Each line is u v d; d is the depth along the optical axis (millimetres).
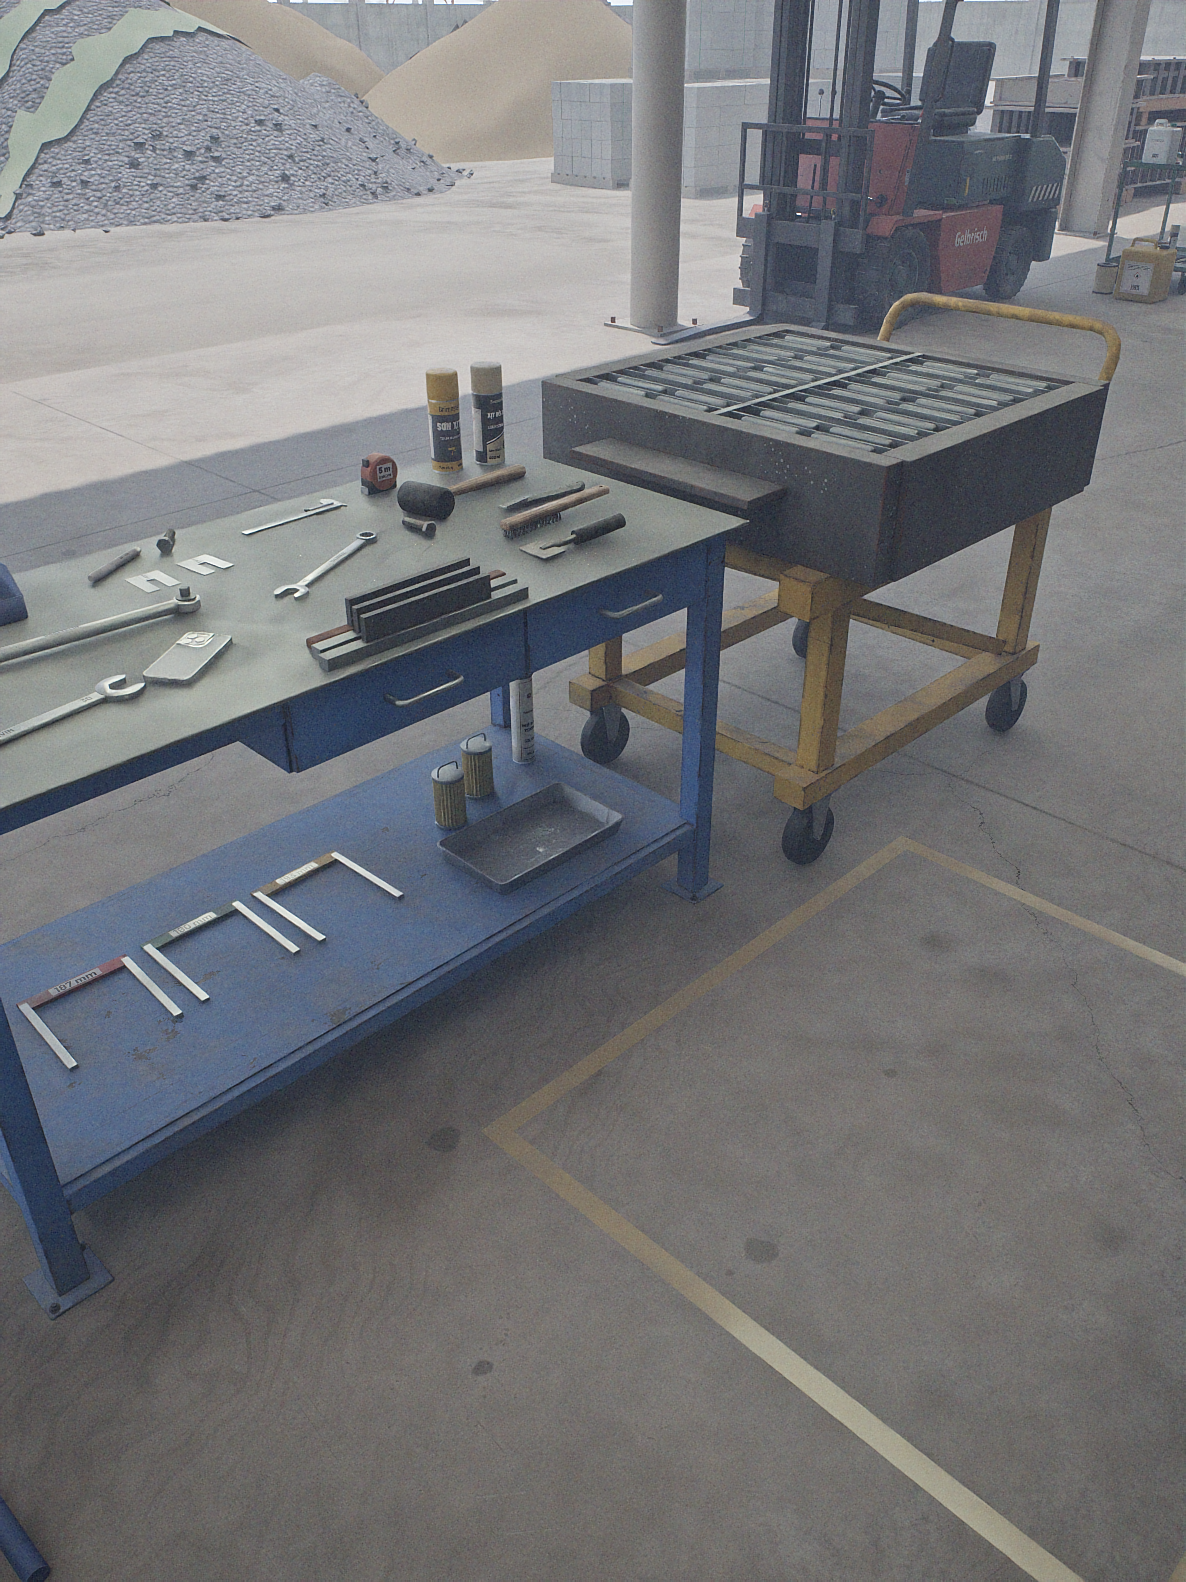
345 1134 2171
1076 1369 1790
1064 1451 1687
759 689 3616
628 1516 1615
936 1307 1877
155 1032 2123
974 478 2485
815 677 2619
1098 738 3367
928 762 3259
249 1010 2170
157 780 3187
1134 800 3098
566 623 2143
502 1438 1704
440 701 1999
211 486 5208
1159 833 2972
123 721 1684
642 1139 2161
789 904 2736
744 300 8076
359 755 3294
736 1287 1907
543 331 7810
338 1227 2004
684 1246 1972
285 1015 2159
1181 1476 1657
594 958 2579
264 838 2627
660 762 3261
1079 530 4743
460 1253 1961
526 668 2127
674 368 2925
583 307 8466
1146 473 5342
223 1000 2192
